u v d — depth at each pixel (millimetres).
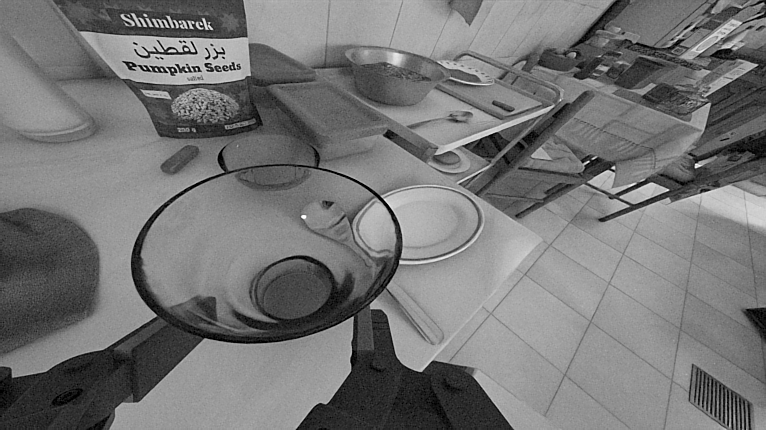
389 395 57
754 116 1971
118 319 171
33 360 150
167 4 211
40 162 249
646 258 1365
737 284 1353
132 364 72
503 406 193
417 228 274
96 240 206
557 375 858
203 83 265
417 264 247
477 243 281
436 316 214
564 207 1559
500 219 316
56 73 347
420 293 226
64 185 236
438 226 282
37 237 197
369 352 72
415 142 447
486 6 748
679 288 1252
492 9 775
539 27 1046
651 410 835
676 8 1231
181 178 268
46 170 244
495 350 878
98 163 262
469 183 1069
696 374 950
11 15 288
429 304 220
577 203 1617
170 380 155
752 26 1952
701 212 1832
